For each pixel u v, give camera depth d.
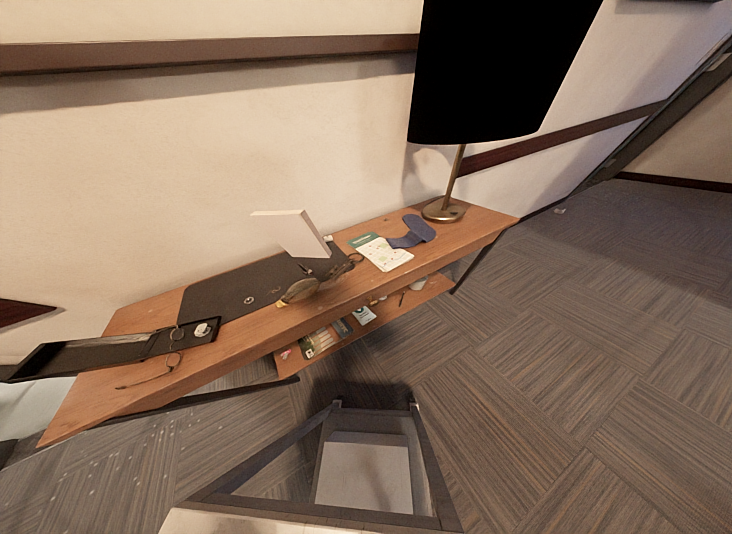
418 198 0.704
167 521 0.208
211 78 0.263
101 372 0.323
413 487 0.494
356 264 0.467
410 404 0.715
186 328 0.360
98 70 0.217
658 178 1.920
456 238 0.503
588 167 1.431
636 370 0.776
